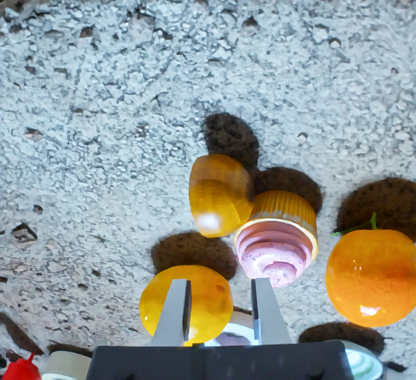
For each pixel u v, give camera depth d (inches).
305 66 11.46
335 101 11.96
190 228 16.73
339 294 13.38
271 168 14.03
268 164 13.95
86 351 26.82
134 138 14.33
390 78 11.11
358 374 20.85
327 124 12.50
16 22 12.07
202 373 5.97
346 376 5.84
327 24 10.56
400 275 12.65
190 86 12.58
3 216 17.83
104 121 14.11
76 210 17.41
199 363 6.15
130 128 14.08
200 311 16.22
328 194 14.22
